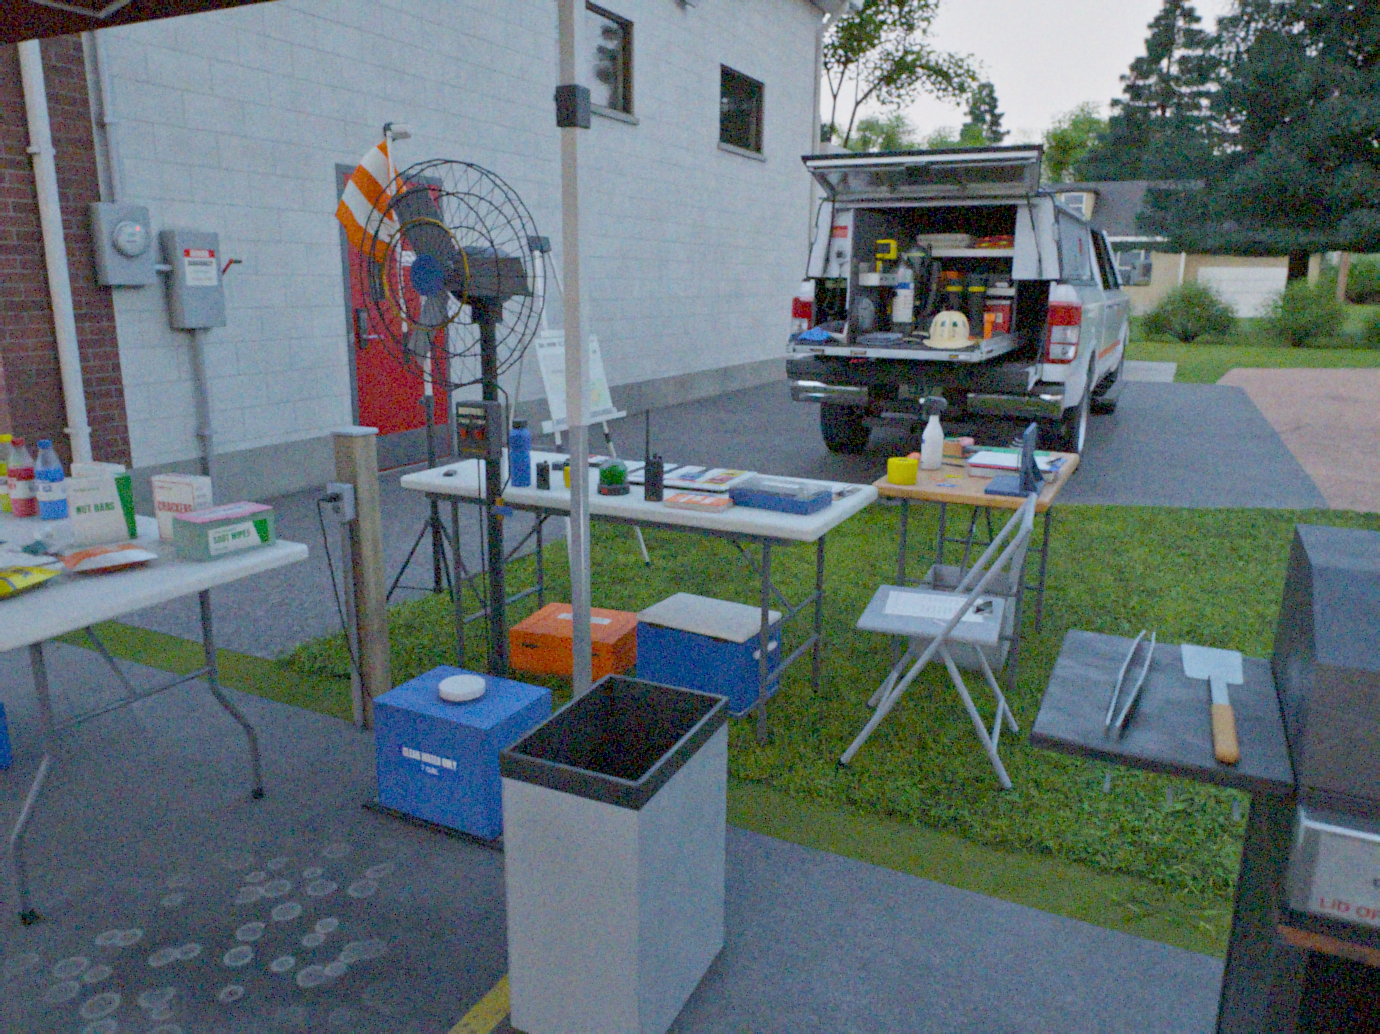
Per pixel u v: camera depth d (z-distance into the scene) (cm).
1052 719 130.6
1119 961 210.9
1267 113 2821.9
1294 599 135.8
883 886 236.3
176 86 552.1
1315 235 2729.4
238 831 256.8
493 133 799.7
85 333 521.7
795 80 1355.2
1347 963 157.2
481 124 785.4
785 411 1094.2
